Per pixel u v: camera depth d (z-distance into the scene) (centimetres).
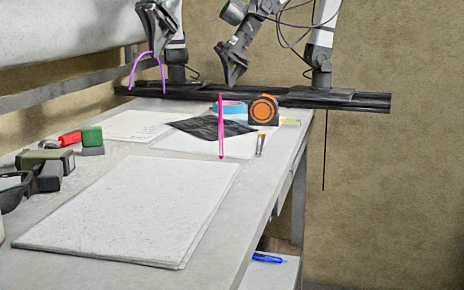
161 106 141.3
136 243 59.6
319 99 132.1
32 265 56.5
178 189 76.5
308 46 138.1
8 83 120.0
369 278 187.7
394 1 155.1
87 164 91.3
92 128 94.4
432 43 155.5
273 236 194.9
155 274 54.1
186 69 184.1
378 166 173.1
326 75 136.6
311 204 185.5
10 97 90.7
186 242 59.6
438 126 162.7
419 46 156.9
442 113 161.1
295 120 116.9
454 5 150.4
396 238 179.3
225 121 118.7
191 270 54.7
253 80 177.3
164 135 110.4
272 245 180.6
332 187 180.8
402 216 176.1
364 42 161.6
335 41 164.3
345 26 161.9
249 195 75.5
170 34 108.5
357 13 159.5
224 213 69.3
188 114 129.1
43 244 59.8
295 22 166.4
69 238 61.2
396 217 176.9
